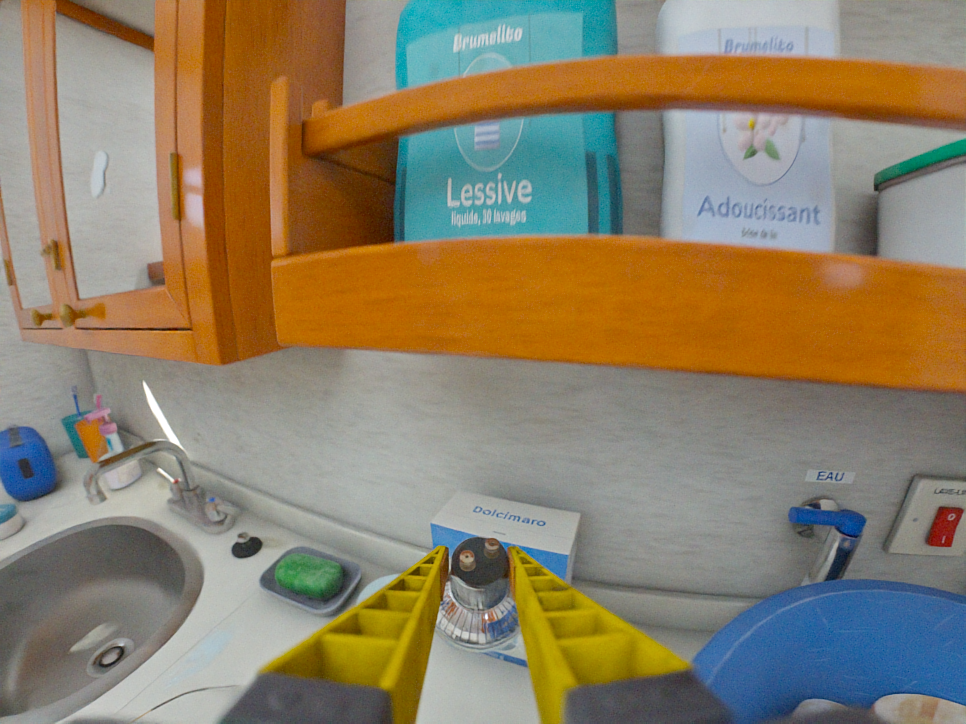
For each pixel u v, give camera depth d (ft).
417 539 1.369
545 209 0.591
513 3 0.497
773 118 0.449
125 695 0.715
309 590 1.155
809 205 0.462
